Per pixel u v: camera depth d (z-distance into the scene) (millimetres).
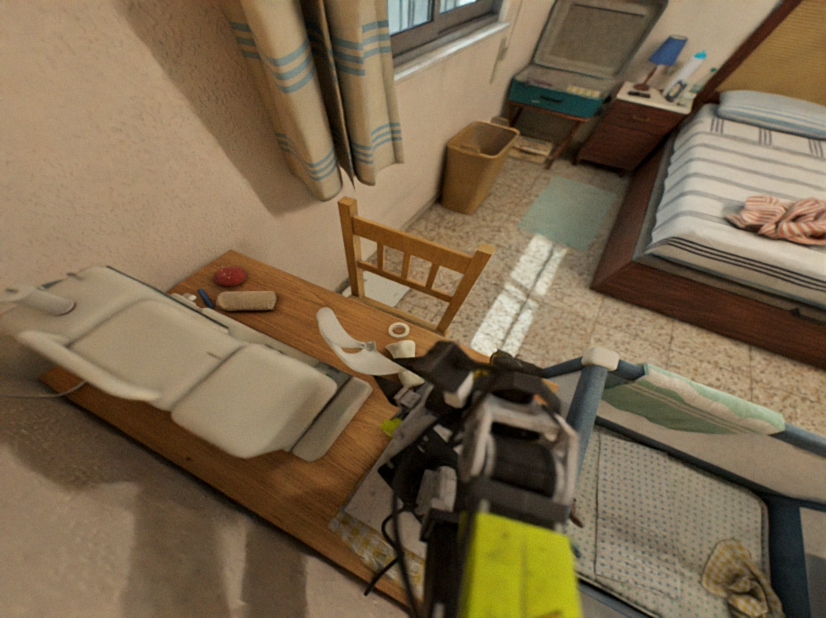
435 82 1148
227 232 726
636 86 1919
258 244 838
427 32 988
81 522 292
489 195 2082
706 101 1907
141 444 500
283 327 610
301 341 595
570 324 1494
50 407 477
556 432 240
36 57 353
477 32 1231
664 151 1929
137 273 598
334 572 407
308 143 582
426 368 215
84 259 508
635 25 1750
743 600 778
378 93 654
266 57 445
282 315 627
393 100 680
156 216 567
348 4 442
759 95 1670
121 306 320
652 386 594
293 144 667
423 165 1505
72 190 446
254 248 834
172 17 431
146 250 587
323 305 647
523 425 242
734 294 1265
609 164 2231
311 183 706
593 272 1711
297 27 443
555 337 1445
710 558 848
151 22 416
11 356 499
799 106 1614
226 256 711
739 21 1605
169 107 488
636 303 1572
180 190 577
